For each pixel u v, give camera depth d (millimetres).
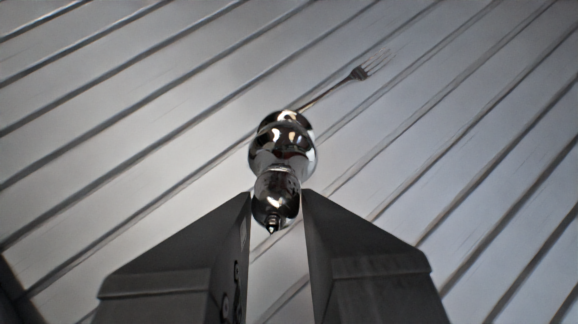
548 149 364
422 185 329
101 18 341
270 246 292
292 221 146
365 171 326
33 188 280
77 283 262
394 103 356
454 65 384
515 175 347
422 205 323
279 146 184
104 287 61
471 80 380
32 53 319
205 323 60
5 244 272
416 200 324
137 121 311
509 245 321
